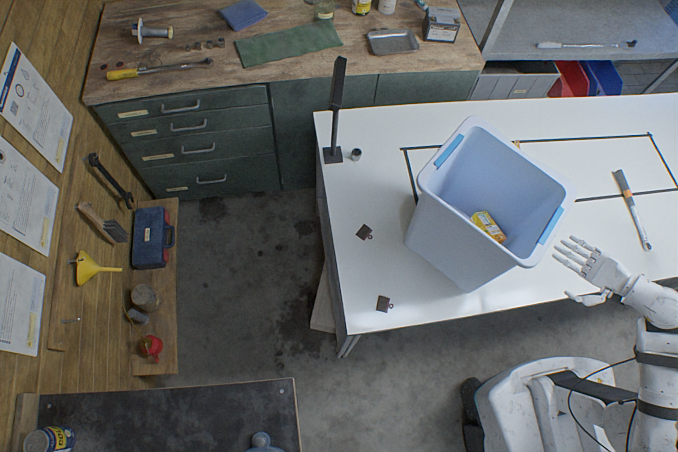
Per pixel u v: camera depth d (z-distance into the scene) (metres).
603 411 1.010
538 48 1.437
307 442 1.645
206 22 1.401
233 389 0.912
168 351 1.520
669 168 1.332
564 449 1.236
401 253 1.188
